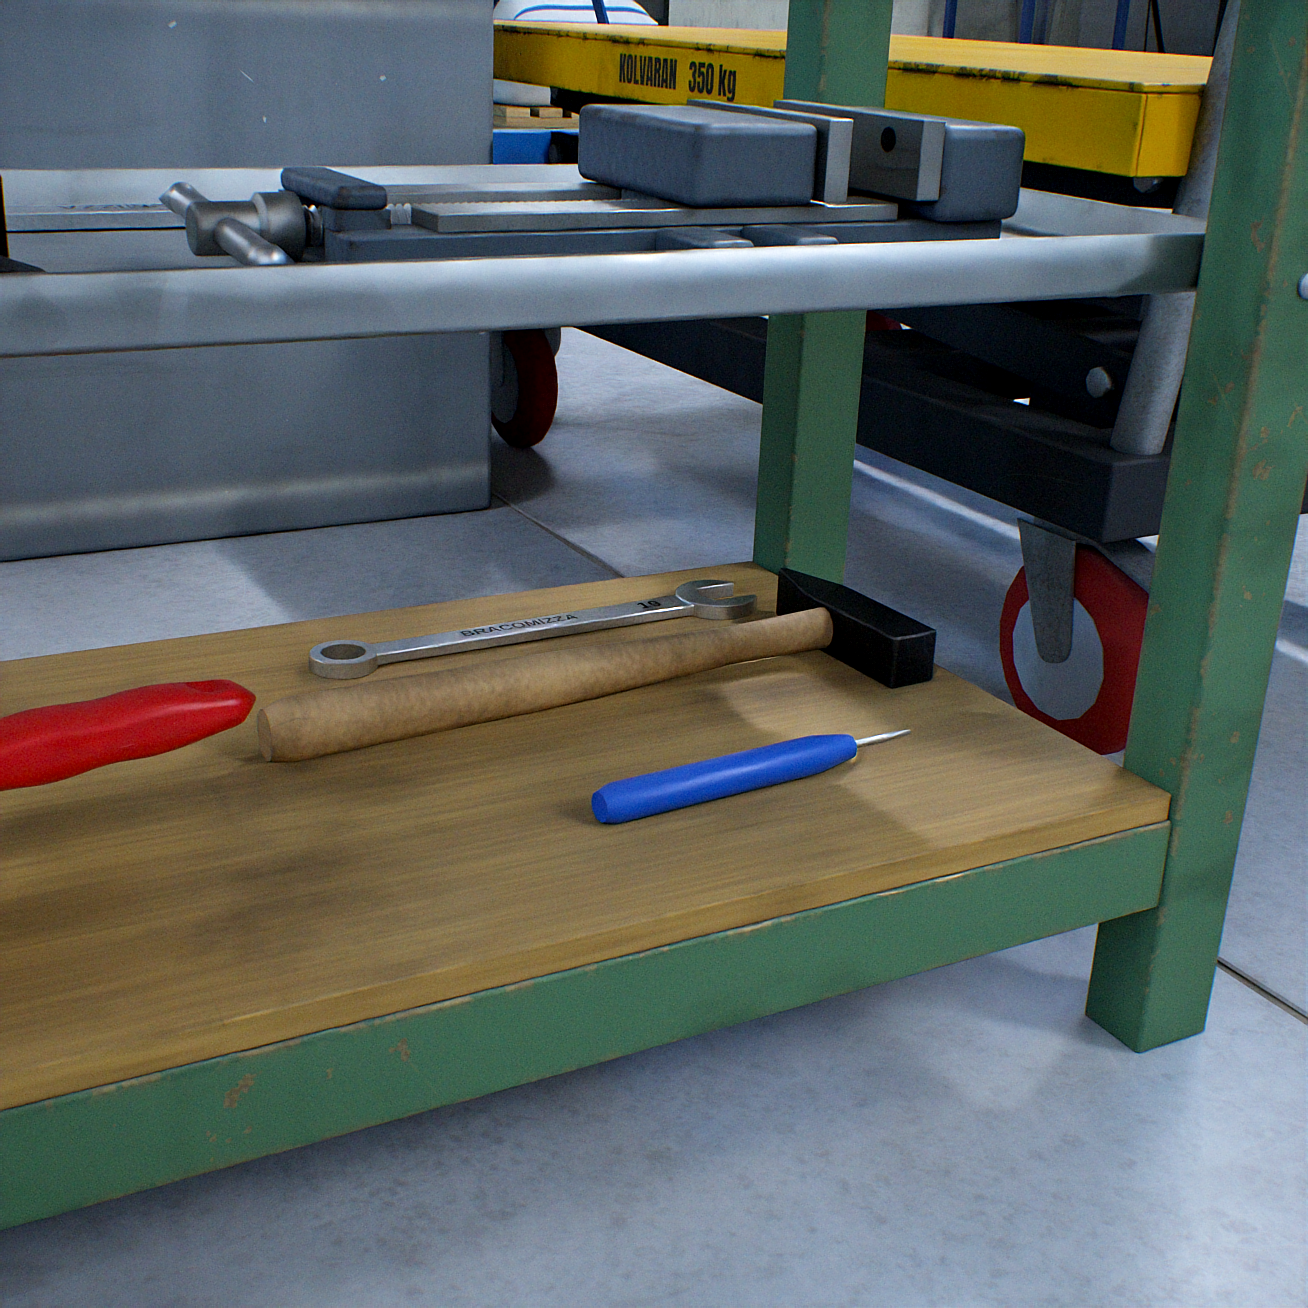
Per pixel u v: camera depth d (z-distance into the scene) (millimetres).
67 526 1263
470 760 679
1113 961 726
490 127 1318
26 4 1132
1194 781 678
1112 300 955
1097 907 678
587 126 635
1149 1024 718
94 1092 490
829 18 812
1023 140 628
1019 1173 645
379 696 682
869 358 1122
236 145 1233
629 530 1394
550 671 721
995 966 783
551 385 1566
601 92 1288
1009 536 1423
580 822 633
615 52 1260
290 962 535
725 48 1129
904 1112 677
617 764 682
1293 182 593
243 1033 508
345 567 1276
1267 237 601
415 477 1385
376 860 599
